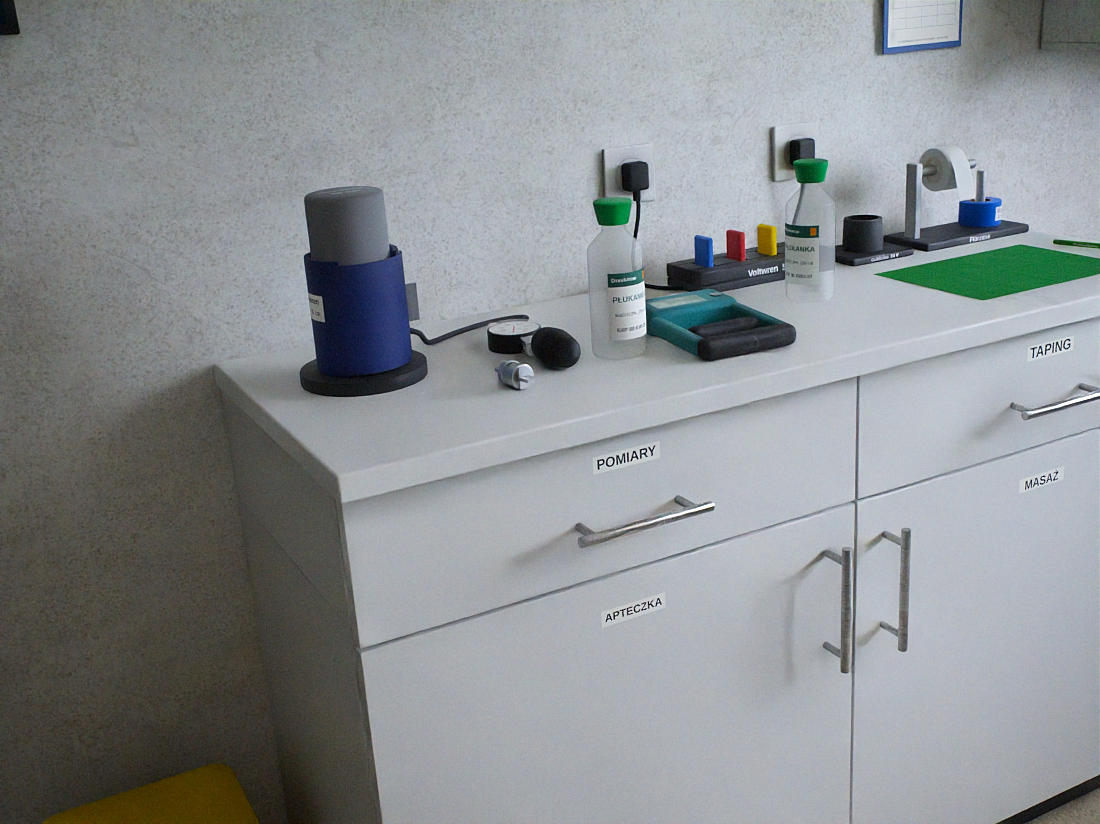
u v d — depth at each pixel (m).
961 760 1.784
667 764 1.516
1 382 1.483
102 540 1.588
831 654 1.601
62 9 1.411
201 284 1.564
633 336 1.485
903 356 1.498
